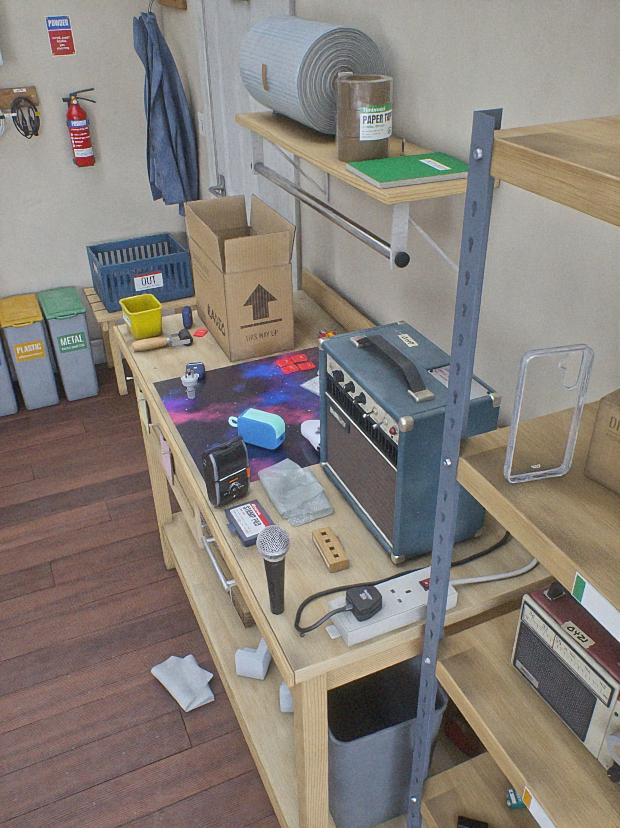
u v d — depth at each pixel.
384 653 1.206
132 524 2.732
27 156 3.204
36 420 3.347
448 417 0.914
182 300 3.417
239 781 1.885
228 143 2.757
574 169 0.627
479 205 0.757
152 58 2.908
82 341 3.354
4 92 3.036
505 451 0.927
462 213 1.474
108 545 2.638
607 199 0.601
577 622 0.988
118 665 2.196
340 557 1.253
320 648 1.119
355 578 1.242
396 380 1.202
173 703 2.083
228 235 2.053
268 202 2.494
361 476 1.323
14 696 2.111
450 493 0.955
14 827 1.796
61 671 2.181
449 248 1.545
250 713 1.824
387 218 1.759
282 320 1.890
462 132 1.412
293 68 1.504
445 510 0.978
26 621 2.346
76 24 3.040
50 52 3.050
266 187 2.478
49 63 3.068
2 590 2.461
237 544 1.317
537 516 0.822
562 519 0.817
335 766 1.421
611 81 1.063
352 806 1.497
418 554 1.263
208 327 2.038
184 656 2.220
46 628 2.320
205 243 1.845
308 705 1.170
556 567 0.783
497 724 1.028
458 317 0.841
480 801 1.323
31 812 1.827
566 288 1.248
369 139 1.406
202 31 2.670
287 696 1.788
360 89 1.363
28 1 2.935
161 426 1.662
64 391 3.525
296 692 1.181
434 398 1.153
